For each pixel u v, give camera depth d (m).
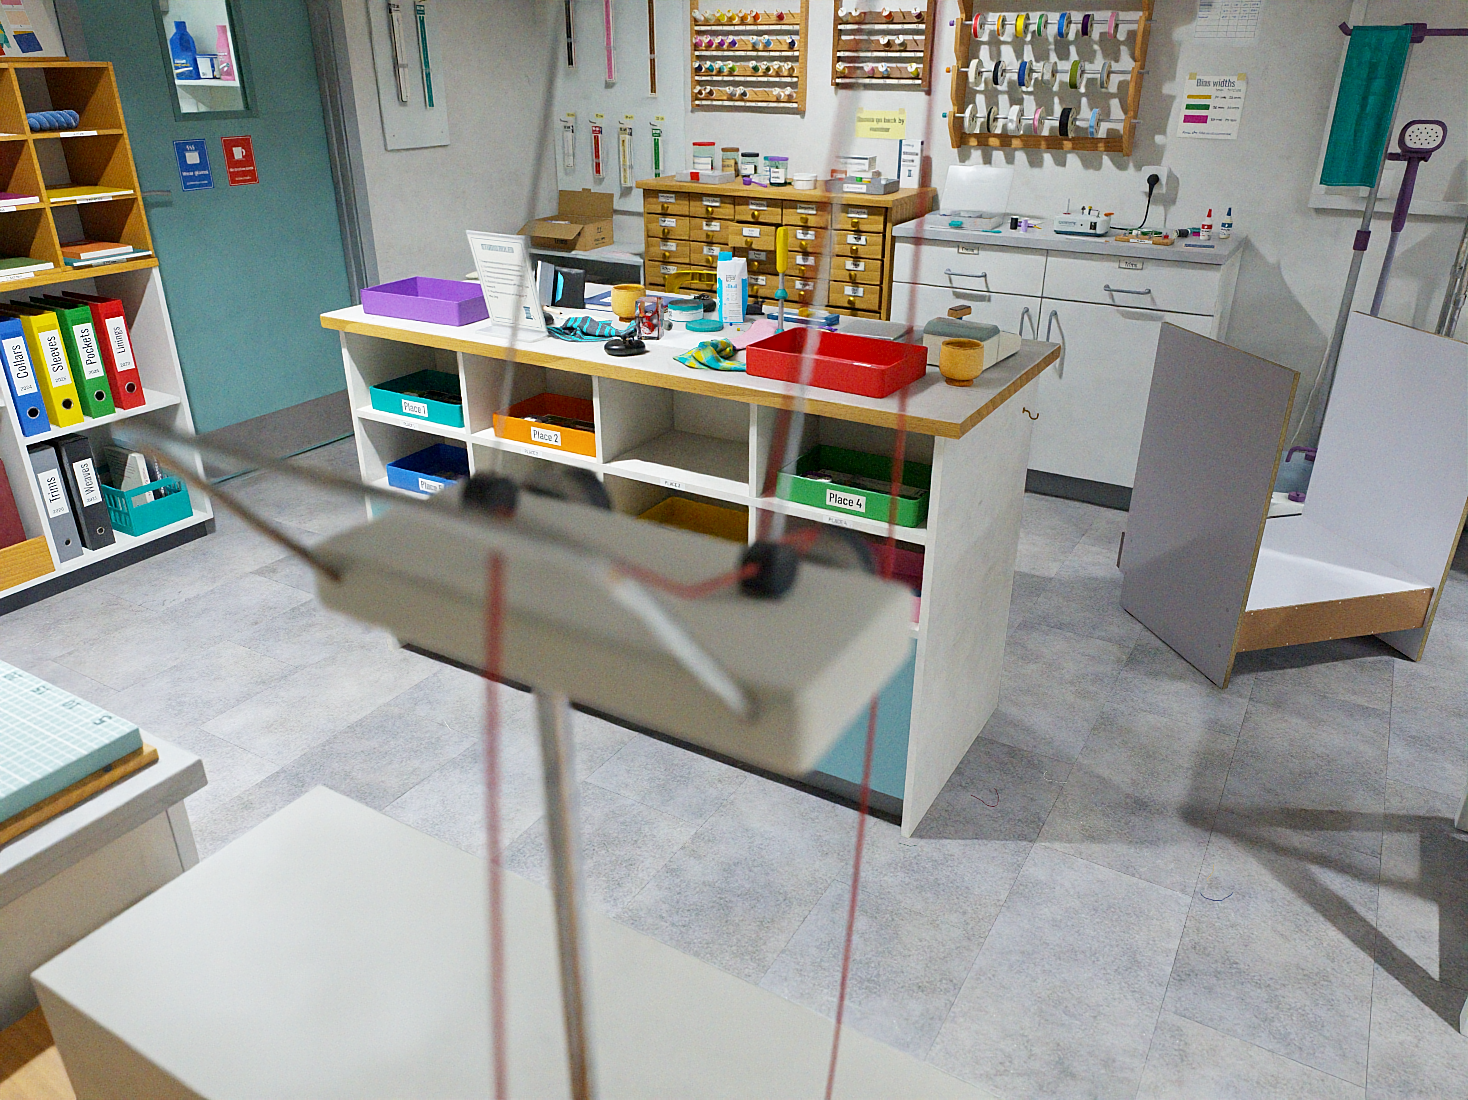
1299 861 2.138
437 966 0.713
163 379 3.336
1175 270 3.361
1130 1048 1.736
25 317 2.927
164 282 3.625
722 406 2.368
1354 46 2.853
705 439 2.393
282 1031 0.666
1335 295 3.570
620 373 2.106
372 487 0.205
